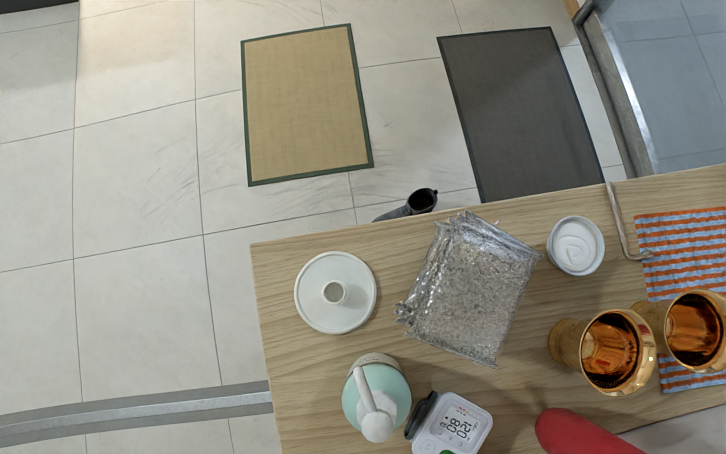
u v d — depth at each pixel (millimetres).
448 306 335
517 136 1463
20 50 1535
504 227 464
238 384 1291
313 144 1448
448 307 335
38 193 1410
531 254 355
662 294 447
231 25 1556
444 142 1462
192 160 1440
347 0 1582
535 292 450
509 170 1437
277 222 1398
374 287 443
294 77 1501
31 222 1388
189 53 1530
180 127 1466
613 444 271
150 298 1341
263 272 451
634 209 471
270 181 1422
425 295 344
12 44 1540
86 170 1430
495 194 1419
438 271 342
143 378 1287
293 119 1467
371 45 1539
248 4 1578
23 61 1524
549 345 435
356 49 1534
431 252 403
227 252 1376
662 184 478
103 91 1497
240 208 1407
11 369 1281
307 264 447
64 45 1540
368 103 1488
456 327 333
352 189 1424
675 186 478
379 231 462
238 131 1463
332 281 425
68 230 1384
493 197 1417
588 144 1463
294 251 456
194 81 1504
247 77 1501
